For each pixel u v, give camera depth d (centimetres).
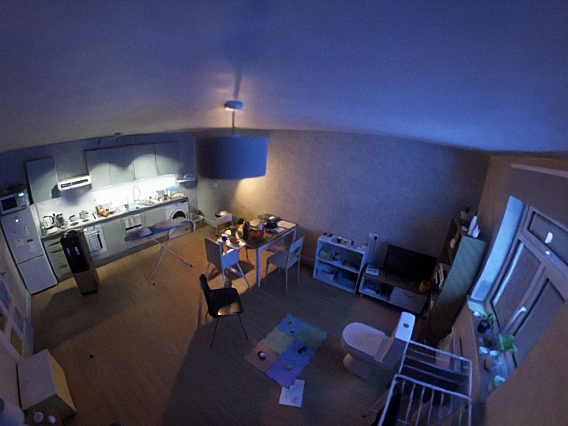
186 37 27.0
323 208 345.5
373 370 189.6
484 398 73.9
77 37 17.5
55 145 243.9
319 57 36.9
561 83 13.7
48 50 17.0
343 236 337.4
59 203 271.4
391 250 276.5
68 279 268.1
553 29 7.0
